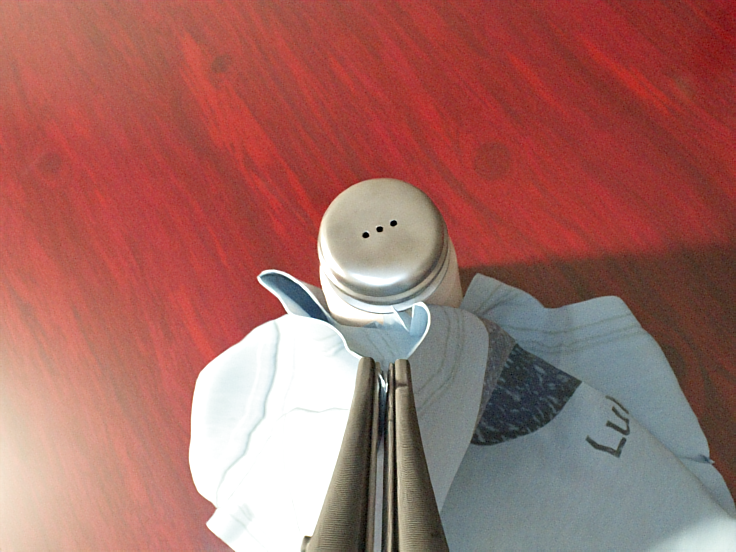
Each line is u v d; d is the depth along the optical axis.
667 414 0.234
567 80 0.311
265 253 0.295
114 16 0.366
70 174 0.326
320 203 0.301
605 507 0.213
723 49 0.307
